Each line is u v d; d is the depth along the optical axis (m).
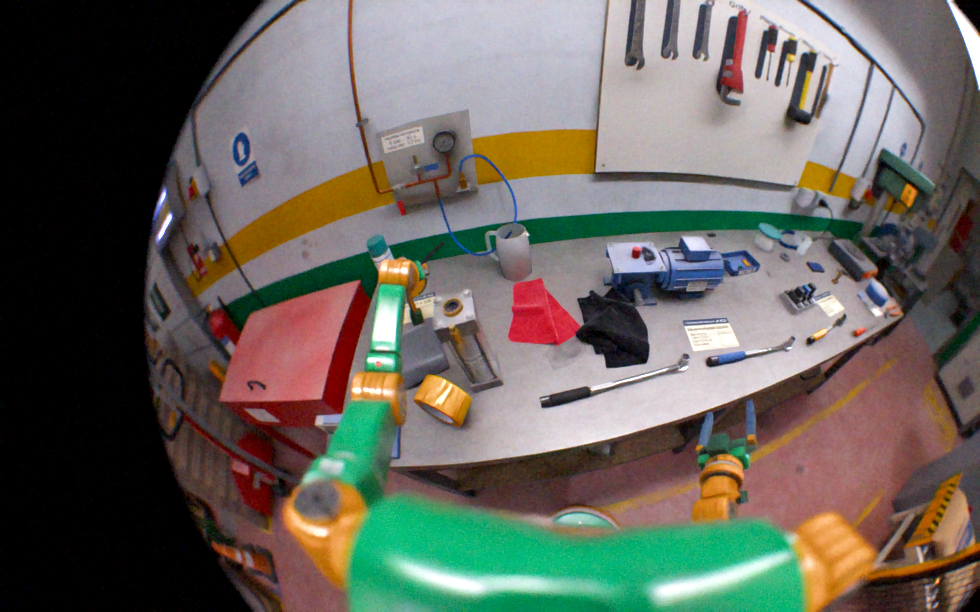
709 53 0.570
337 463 0.137
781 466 1.296
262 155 0.304
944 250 2.121
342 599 0.428
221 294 0.428
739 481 0.355
